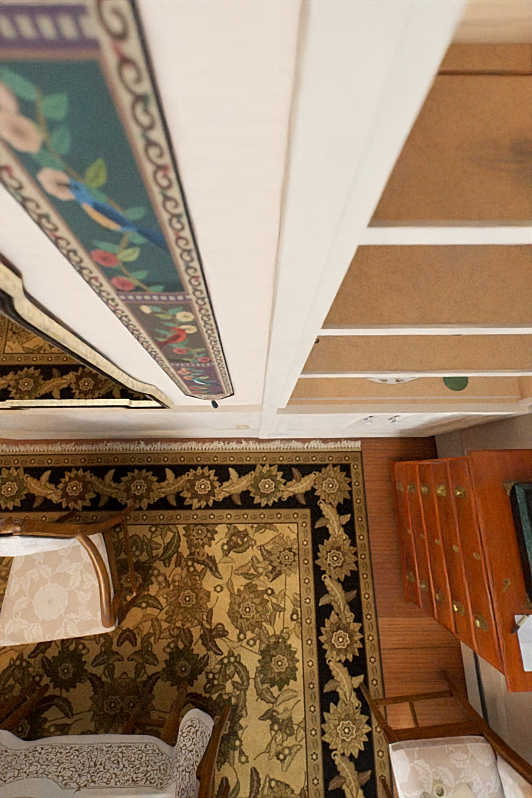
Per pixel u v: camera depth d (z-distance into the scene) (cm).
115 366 79.0
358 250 67.6
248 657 178.5
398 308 64.3
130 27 18.6
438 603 153.1
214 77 22.0
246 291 47.5
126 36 19.0
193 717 130.1
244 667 177.3
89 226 33.1
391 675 177.6
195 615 183.4
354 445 208.0
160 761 119.3
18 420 151.4
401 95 22.1
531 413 139.3
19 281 41.2
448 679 170.5
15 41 19.1
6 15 18.0
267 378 79.9
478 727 139.7
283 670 177.1
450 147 40.3
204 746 125.6
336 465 204.6
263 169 28.6
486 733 135.6
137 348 68.1
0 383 86.6
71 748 123.6
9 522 96.2
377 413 123.8
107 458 204.7
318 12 16.8
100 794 105.4
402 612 185.2
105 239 34.9
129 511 187.4
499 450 129.2
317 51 18.3
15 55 19.7
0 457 204.4
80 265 39.4
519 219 37.8
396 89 21.7
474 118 41.6
